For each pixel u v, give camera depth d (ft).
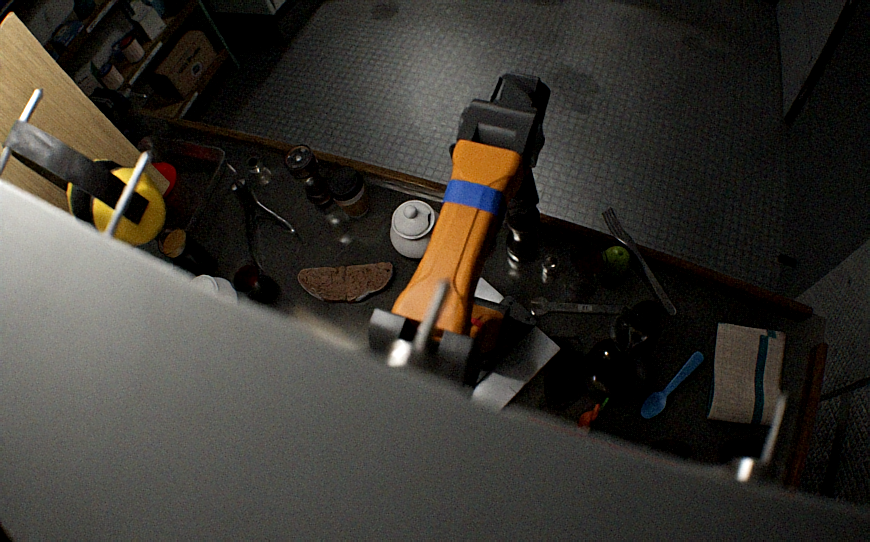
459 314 1.466
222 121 7.781
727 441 2.502
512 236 2.888
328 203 3.397
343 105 7.503
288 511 0.418
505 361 2.825
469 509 0.402
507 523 0.394
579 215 6.349
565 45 7.434
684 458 2.366
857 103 4.047
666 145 6.564
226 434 0.451
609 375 2.559
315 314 3.119
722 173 6.302
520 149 1.596
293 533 0.410
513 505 0.399
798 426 2.442
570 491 0.396
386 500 0.413
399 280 3.129
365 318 3.069
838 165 4.461
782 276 5.635
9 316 0.544
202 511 0.425
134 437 0.460
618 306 2.866
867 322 3.211
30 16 4.801
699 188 6.267
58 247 0.570
